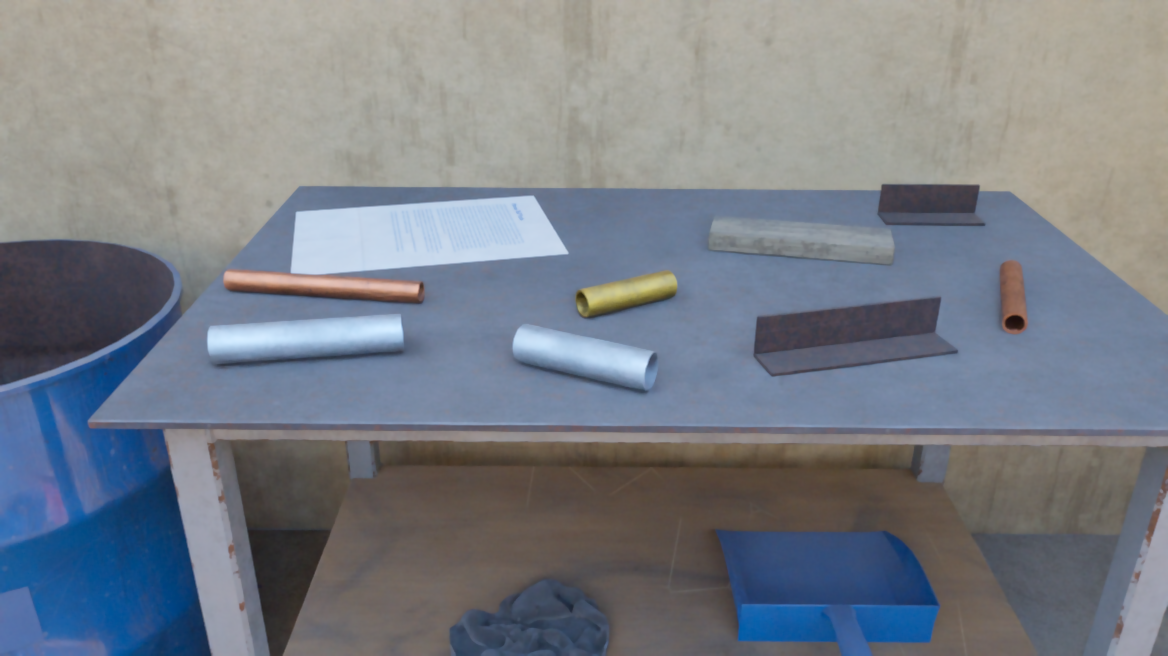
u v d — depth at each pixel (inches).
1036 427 29.40
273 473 61.84
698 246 43.01
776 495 54.11
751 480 55.40
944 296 38.21
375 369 32.42
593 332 35.08
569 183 53.38
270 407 30.13
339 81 50.99
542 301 37.52
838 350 33.57
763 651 43.40
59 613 40.55
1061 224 54.33
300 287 37.37
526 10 49.39
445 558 49.03
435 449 61.00
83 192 53.70
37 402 37.07
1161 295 56.21
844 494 54.24
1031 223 46.06
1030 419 29.78
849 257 41.29
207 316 36.09
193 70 50.76
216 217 54.31
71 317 51.70
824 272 40.37
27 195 53.79
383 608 45.73
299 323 32.58
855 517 52.33
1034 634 55.42
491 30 49.83
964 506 62.79
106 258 49.87
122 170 53.14
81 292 51.06
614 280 39.45
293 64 50.61
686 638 44.09
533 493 54.12
